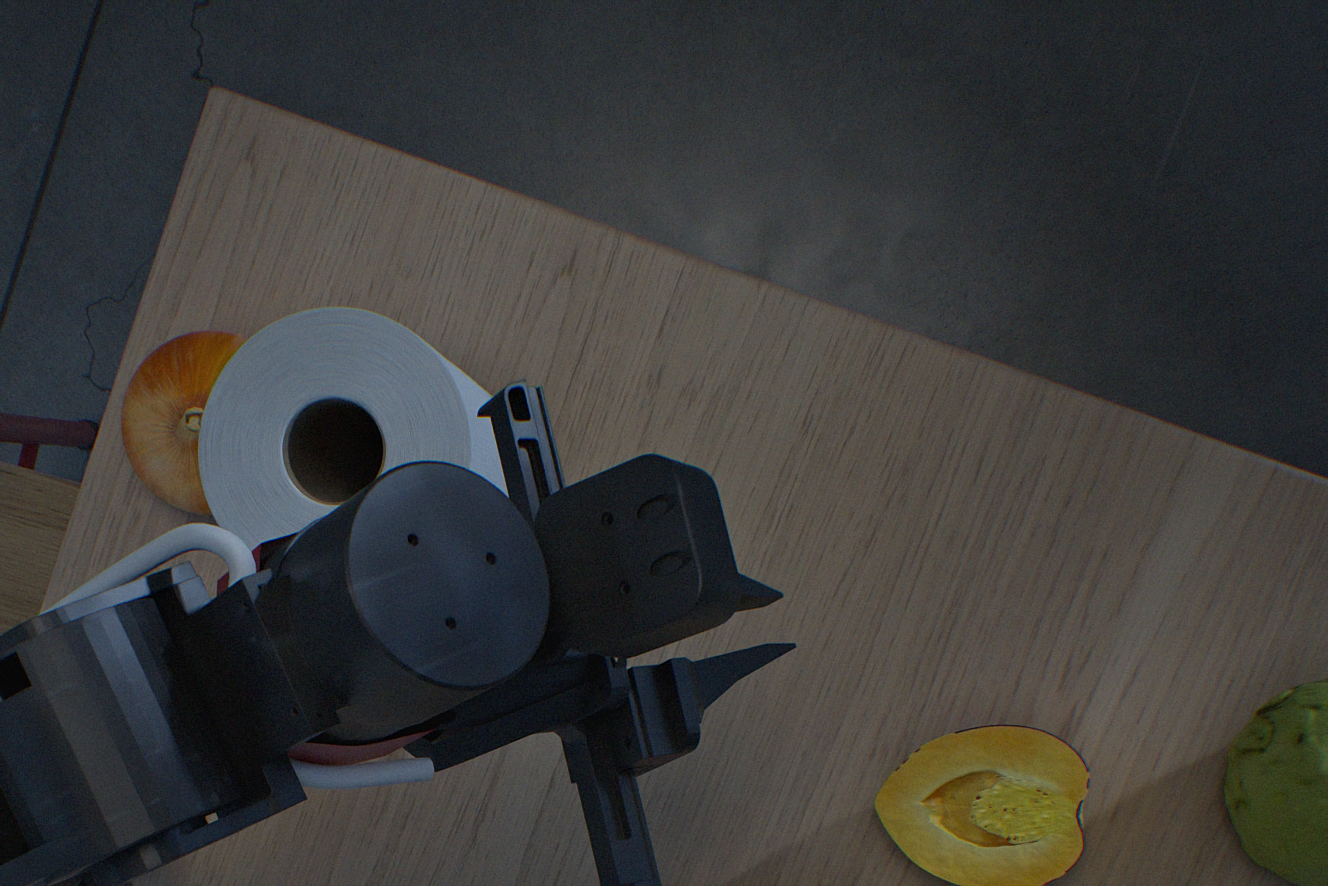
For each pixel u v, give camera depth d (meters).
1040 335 1.659
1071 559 0.974
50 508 1.346
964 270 1.662
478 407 0.828
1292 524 0.956
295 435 0.811
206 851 1.064
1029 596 0.979
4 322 1.799
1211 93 1.614
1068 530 0.972
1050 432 0.968
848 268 1.676
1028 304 1.657
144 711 0.531
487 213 0.997
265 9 1.725
